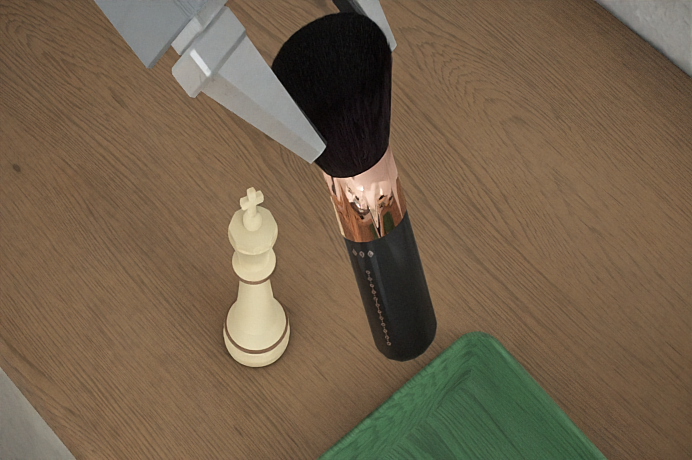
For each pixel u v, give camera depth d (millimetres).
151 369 865
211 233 917
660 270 905
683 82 986
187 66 571
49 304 888
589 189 938
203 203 929
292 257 908
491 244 914
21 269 901
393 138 958
